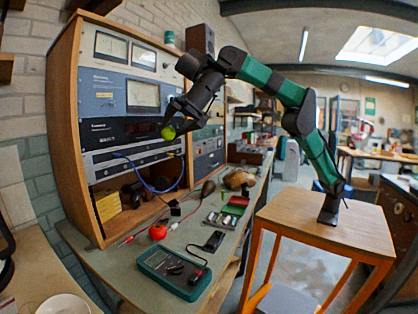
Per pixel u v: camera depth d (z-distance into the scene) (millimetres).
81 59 297
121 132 451
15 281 168
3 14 161
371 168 3569
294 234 435
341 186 424
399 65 1869
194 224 550
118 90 419
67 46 273
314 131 387
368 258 269
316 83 4259
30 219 380
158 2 794
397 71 2160
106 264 340
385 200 792
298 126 371
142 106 514
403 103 2878
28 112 368
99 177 396
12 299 125
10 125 314
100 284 576
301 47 2615
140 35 419
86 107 340
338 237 353
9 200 314
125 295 261
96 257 357
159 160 619
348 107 6656
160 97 581
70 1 295
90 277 535
